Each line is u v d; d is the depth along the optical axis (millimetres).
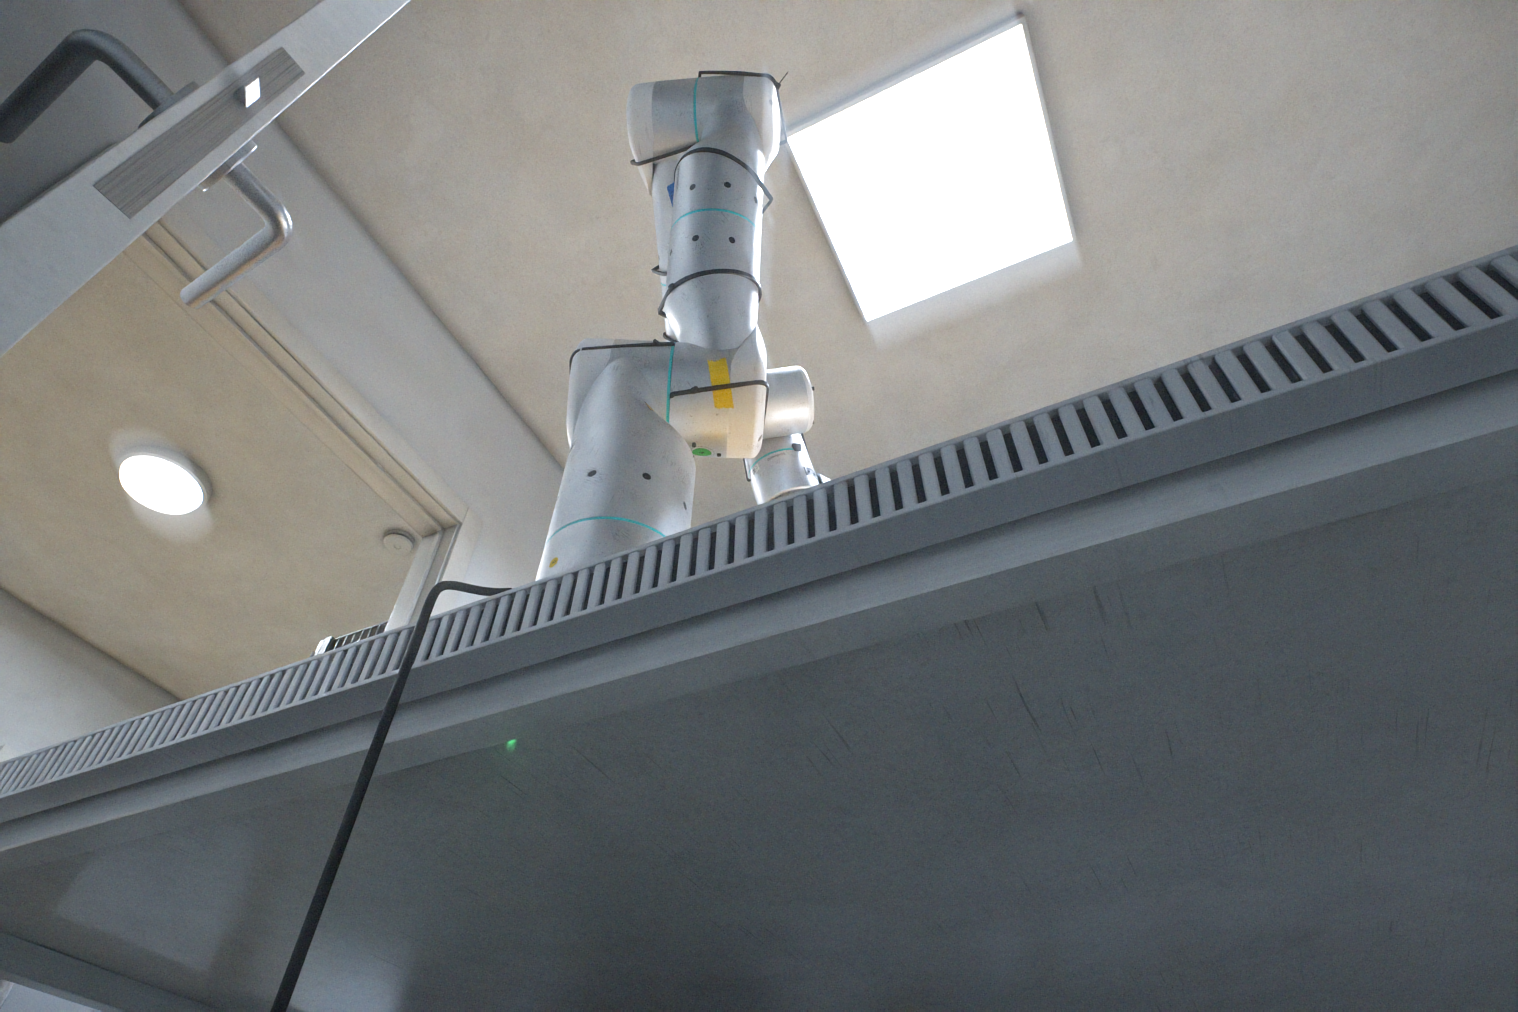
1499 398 375
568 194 2239
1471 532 458
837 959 943
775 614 491
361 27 747
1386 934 841
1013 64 1955
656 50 1992
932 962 939
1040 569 438
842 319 2471
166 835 781
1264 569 483
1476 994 951
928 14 1922
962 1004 1036
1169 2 1890
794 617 483
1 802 711
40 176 1523
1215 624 518
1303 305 2392
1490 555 469
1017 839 725
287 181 2103
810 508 482
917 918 853
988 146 2084
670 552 510
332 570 3328
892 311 2413
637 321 2499
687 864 783
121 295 2500
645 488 721
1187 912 820
